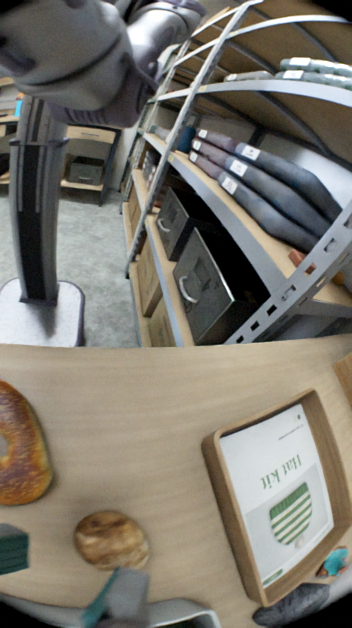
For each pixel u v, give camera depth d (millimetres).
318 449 183
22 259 631
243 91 418
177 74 1179
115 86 89
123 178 2368
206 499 130
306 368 285
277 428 190
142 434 155
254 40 291
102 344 1098
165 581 63
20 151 356
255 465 155
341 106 172
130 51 67
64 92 65
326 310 371
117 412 160
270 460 162
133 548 65
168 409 178
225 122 1107
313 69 182
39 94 60
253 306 538
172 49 1032
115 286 1399
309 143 573
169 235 891
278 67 443
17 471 84
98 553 56
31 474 88
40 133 344
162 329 924
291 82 212
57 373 161
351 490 149
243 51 408
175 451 154
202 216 1108
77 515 92
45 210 522
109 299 1310
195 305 659
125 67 79
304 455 174
